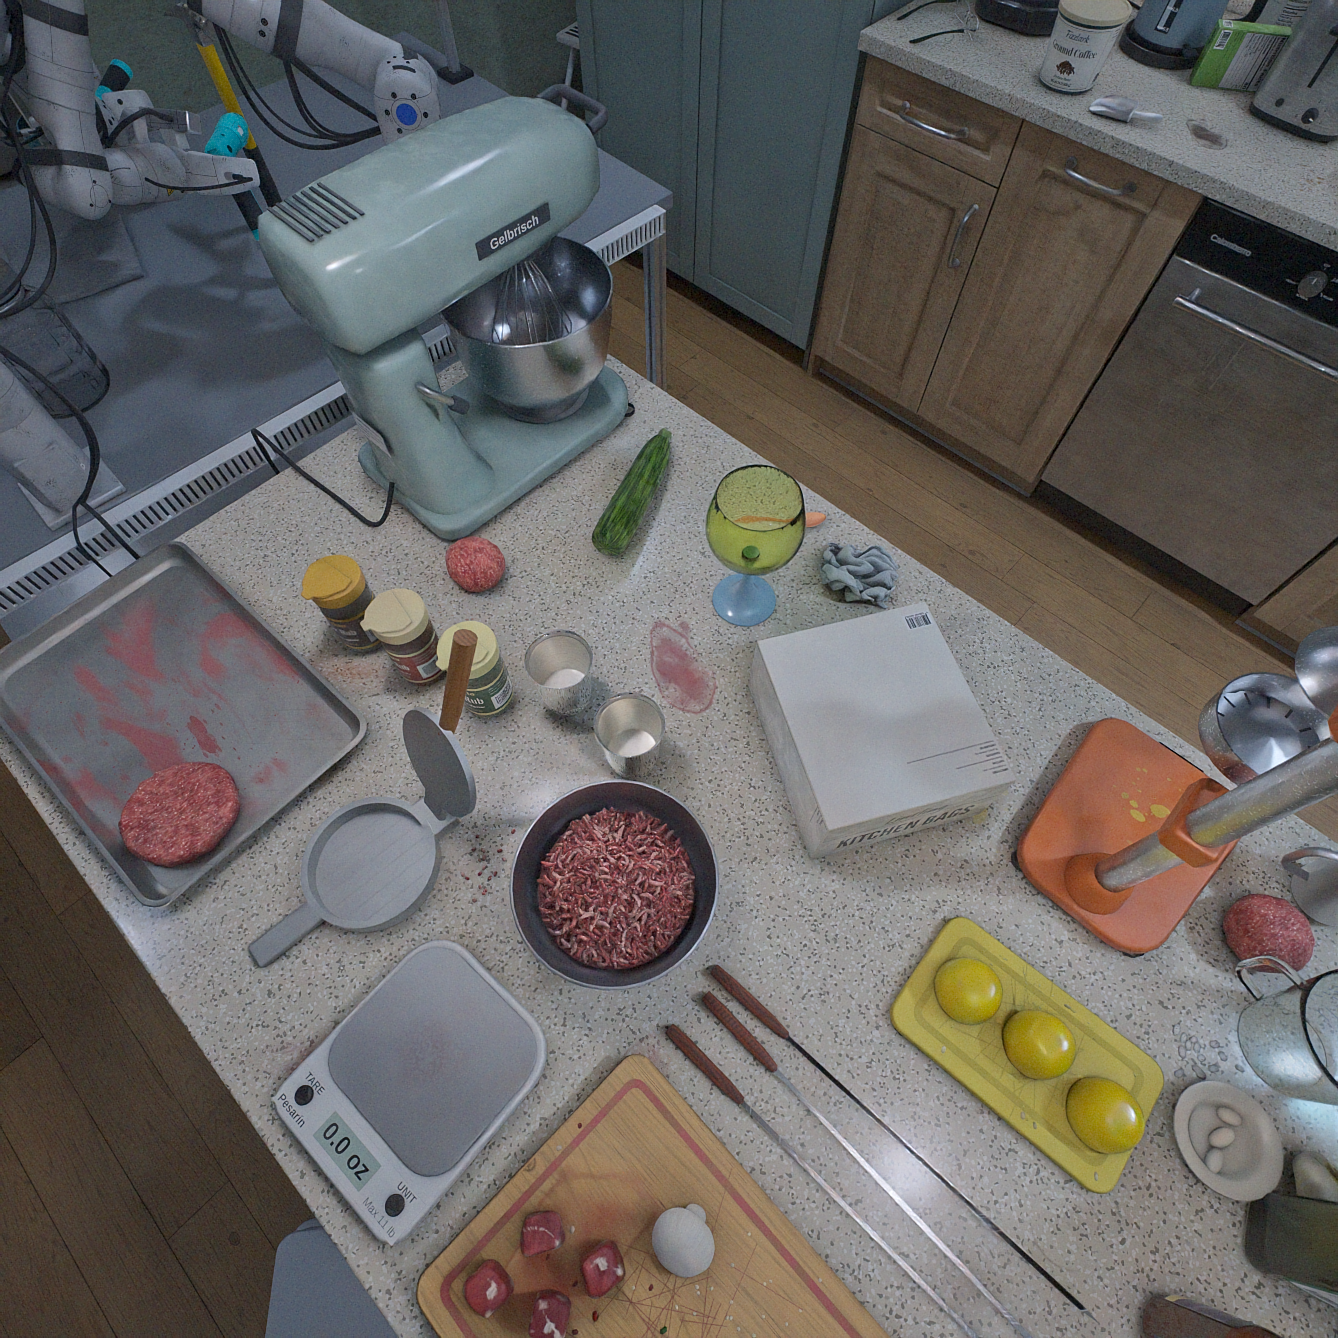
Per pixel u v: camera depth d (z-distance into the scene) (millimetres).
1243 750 623
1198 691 1916
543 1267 615
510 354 892
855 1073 699
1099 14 1414
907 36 1627
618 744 837
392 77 1086
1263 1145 660
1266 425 1607
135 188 1116
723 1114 683
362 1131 660
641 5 2012
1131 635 1994
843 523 1002
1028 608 2033
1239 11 1671
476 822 810
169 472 1185
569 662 871
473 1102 668
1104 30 1416
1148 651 1971
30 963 1608
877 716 759
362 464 1012
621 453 1060
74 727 861
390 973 723
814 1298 606
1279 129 1455
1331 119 1395
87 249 1426
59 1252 1376
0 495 1163
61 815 814
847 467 2269
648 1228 628
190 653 907
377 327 741
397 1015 700
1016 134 1578
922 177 1770
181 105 2042
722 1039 712
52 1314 1334
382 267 706
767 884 780
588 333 910
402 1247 638
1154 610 2030
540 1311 583
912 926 761
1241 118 1474
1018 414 1993
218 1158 1444
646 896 714
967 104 1606
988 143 1631
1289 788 503
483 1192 656
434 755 726
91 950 1620
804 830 787
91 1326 1327
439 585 955
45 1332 1323
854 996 730
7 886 1684
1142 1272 630
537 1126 679
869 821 713
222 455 1206
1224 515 1791
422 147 750
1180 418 1720
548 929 714
